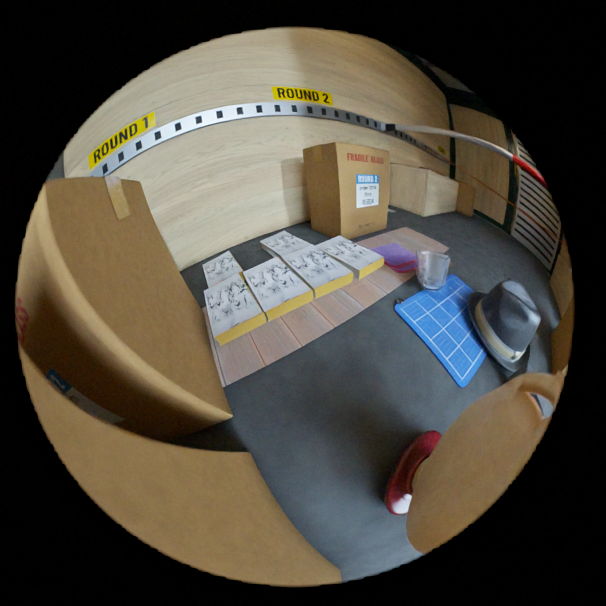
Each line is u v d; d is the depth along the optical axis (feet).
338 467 0.492
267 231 2.305
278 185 1.951
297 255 1.502
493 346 0.601
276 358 0.920
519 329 0.397
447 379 0.637
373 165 1.344
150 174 1.053
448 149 2.629
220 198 1.714
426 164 2.763
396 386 0.703
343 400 0.714
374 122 1.626
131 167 0.834
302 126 1.470
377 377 0.761
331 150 1.151
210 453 0.333
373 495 0.354
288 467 0.519
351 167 1.277
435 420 0.517
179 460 0.210
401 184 2.501
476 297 0.933
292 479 0.476
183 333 0.674
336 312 1.096
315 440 0.599
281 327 1.071
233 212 1.908
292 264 1.405
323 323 1.048
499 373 0.491
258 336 1.044
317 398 0.742
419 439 0.436
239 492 0.286
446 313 0.923
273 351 0.955
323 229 1.976
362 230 1.855
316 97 1.142
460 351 0.708
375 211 1.767
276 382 0.828
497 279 1.052
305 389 0.783
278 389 0.800
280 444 0.602
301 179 2.027
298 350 0.949
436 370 0.695
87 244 0.167
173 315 0.643
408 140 2.061
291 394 0.773
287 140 1.559
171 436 0.563
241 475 0.374
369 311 1.071
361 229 1.837
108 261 0.260
